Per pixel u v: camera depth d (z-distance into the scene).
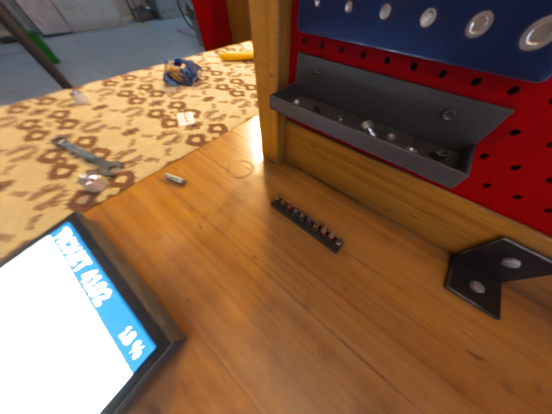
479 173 0.175
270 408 0.161
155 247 0.248
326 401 0.165
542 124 0.132
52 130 0.400
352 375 0.176
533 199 0.162
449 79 0.147
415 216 0.250
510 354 0.188
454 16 0.117
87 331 0.171
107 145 0.373
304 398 0.166
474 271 0.233
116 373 0.154
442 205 0.215
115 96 0.501
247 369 0.176
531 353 0.189
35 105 0.462
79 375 0.155
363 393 0.169
